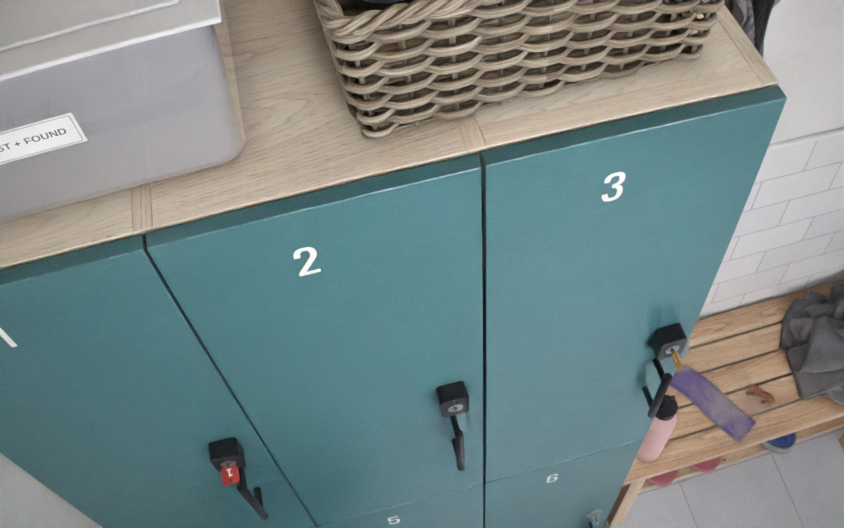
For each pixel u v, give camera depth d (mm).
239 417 1004
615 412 1303
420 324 920
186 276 748
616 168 769
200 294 776
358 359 953
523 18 664
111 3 608
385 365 981
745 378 2017
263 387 955
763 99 741
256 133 762
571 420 1283
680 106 747
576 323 1011
